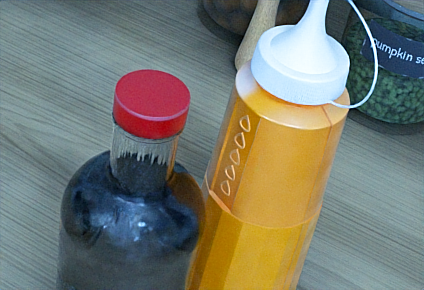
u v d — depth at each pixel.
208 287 0.432
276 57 0.357
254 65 0.364
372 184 0.551
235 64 0.608
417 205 0.544
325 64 0.356
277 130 0.361
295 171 0.374
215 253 0.416
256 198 0.386
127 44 0.617
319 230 0.513
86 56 0.598
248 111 0.368
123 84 0.335
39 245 0.468
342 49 0.370
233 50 0.633
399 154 0.578
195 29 0.645
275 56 0.357
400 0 0.525
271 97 0.364
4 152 0.516
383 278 0.493
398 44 0.543
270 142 0.365
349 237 0.513
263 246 0.403
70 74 0.581
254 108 0.362
